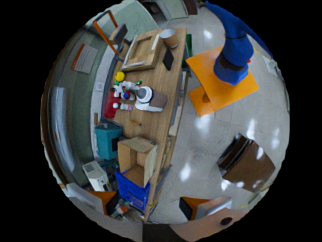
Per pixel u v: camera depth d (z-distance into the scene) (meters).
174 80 0.413
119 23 0.374
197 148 1.191
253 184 0.425
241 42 0.085
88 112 0.535
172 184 1.400
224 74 0.268
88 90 0.484
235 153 0.817
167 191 1.463
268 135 0.631
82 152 0.489
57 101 0.165
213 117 1.077
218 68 0.276
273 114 0.559
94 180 0.359
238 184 0.552
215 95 0.336
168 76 0.424
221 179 1.014
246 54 0.104
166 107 0.440
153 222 1.903
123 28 0.246
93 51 0.360
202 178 1.159
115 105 0.457
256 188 0.362
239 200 0.729
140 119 0.512
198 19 0.865
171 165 1.359
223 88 0.316
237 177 0.574
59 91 0.164
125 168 0.441
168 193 1.458
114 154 0.531
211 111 1.073
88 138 0.561
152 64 0.416
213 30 0.826
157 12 1.213
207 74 0.340
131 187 0.644
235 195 0.825
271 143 0.571
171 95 0.425
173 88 0.418
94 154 0.595
